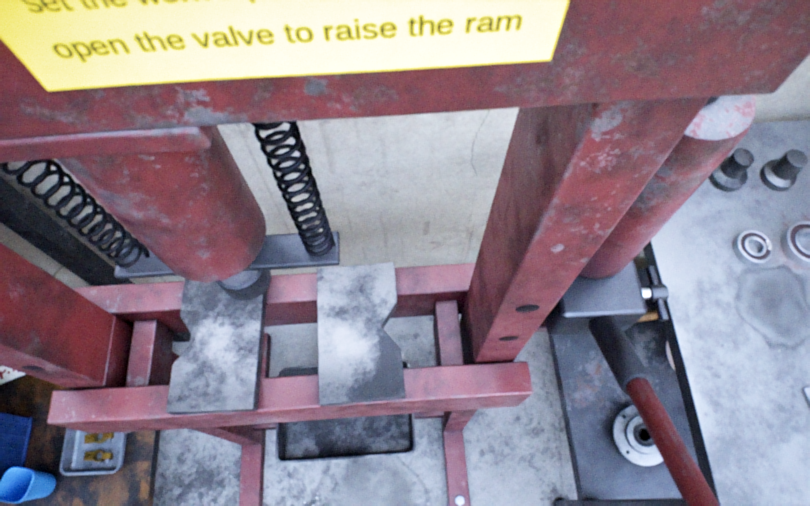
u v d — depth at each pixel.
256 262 0.438
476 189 0.999
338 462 1.364
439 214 1.079
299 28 0.156
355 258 1.252
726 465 0.606
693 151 0.321
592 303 0.500
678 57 0.176
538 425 1.392
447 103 0.189
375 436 1.251
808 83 0.782
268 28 0.155
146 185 0.277
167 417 0.640
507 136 0.857
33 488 1.131
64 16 0.146
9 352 0.508
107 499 1.197
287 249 0.442
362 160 0.892
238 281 0.451
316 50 0.164
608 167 0.274
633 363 0.443
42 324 0.547
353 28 0.157
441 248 1.230
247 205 0.364
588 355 1.214
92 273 1.047
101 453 1.222
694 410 0.646
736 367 0.652
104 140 0.197
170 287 0.707
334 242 0.443
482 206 1.060
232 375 0.638
